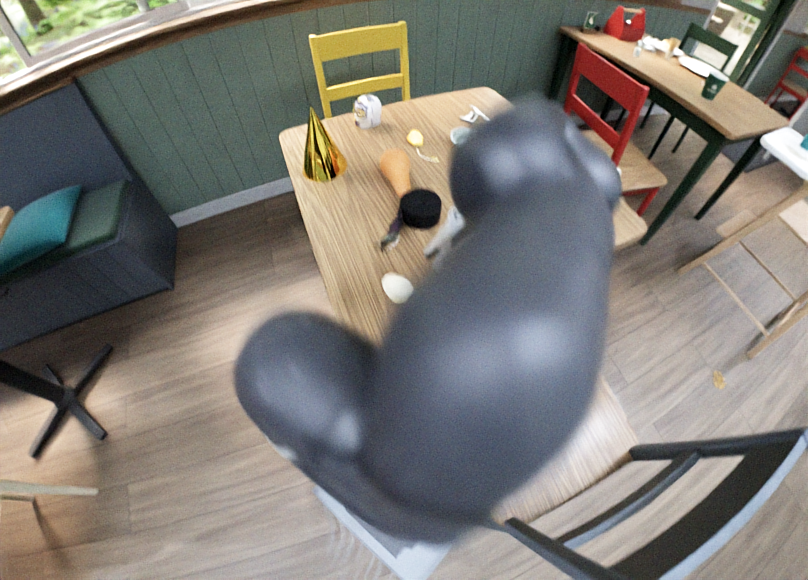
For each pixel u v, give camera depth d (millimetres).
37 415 1036
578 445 669
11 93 791
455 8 1335
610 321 1348
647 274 1494
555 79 1752
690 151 2185
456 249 117
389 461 102
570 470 639
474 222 144
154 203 1436
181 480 970
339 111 1558
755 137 1158
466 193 182
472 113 884
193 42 1046
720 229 1255
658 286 1453
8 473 881
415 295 98
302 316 181
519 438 77
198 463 1010
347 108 1562
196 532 878
